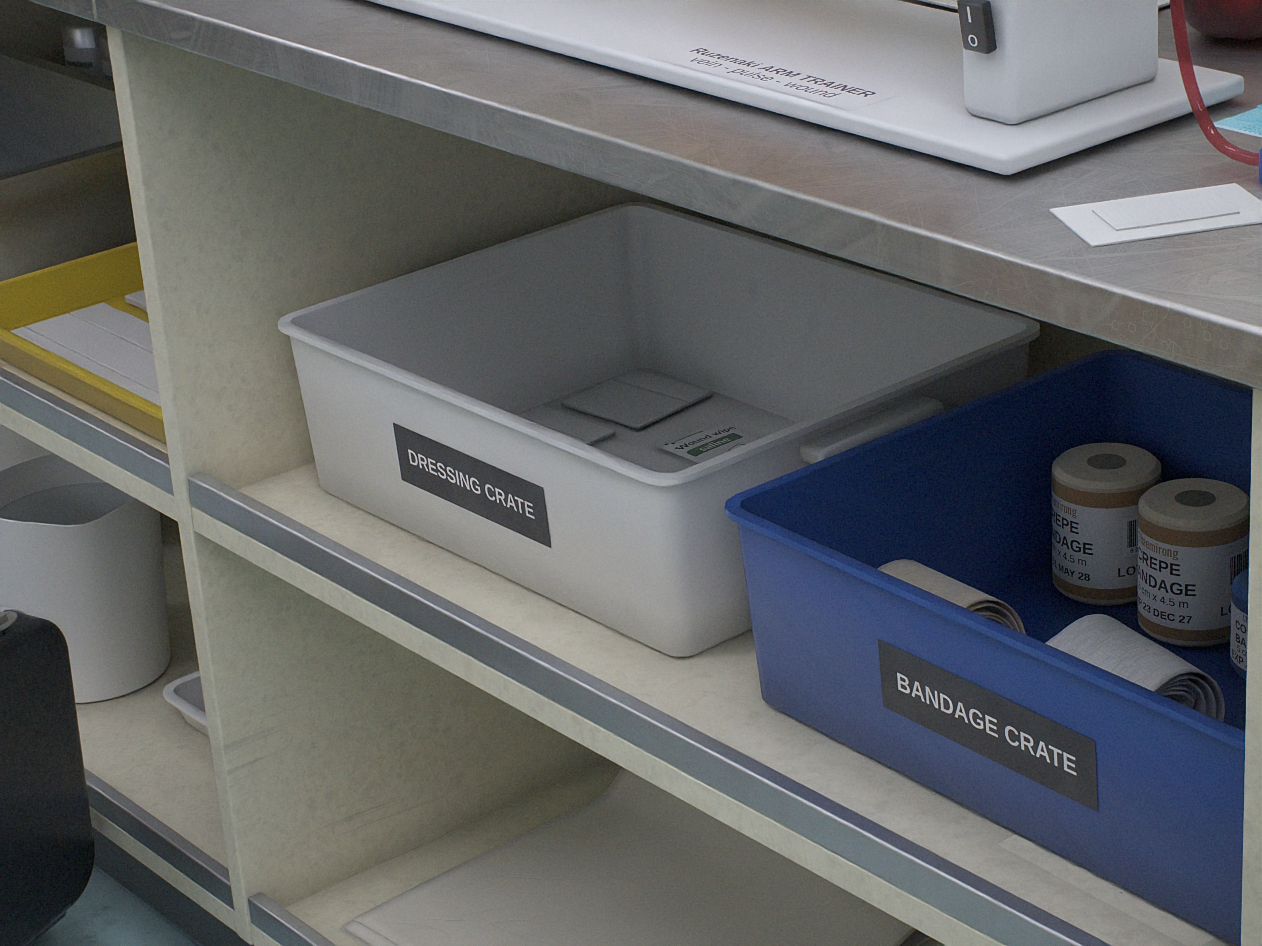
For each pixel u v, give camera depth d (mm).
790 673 1519
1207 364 1093
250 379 1860
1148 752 1306
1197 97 1311
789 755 1502
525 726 2102
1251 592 1126
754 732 1527
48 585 2254
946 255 1191
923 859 1357
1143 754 1309
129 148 1765
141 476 1901
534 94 1428
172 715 2279
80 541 2227
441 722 2048
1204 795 1285
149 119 1758
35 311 2203
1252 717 1147
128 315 2174
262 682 1934
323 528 1810
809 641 1494
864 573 1423
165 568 2537
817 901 1942
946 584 1514
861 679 1469
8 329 2187
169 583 2507
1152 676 1421
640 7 1522
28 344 2058
